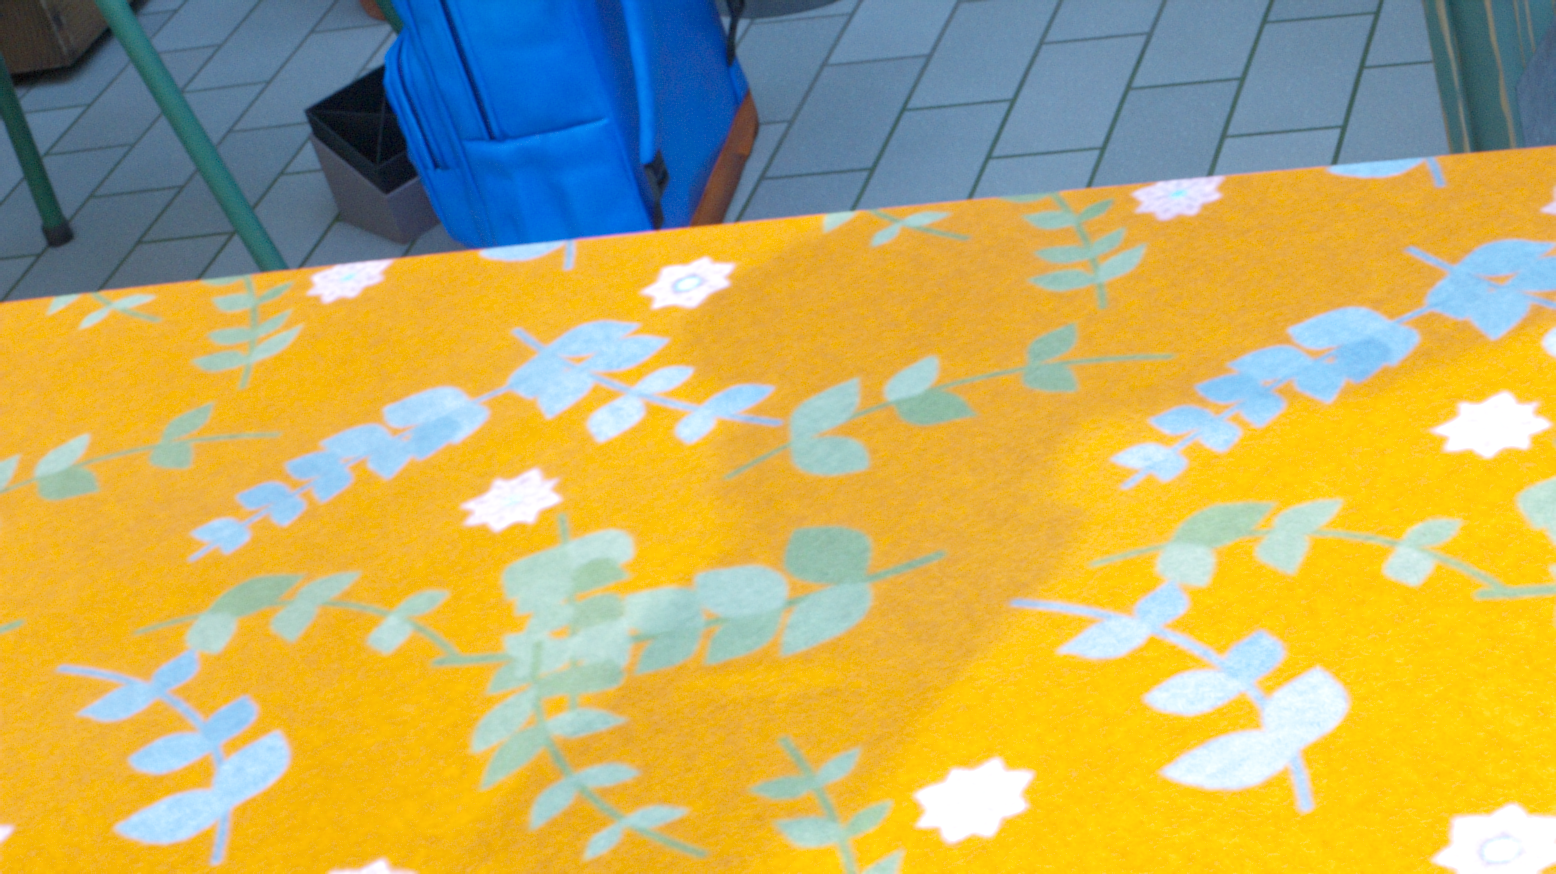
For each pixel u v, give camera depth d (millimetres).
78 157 2994
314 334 1030
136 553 942
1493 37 2119
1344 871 736
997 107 2718
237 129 2973
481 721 842
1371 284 938
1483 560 821
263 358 1024
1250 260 961
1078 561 852
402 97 2438
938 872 760
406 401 984
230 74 3081
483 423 965
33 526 966
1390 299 929
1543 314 909
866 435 920
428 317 1025
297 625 895
